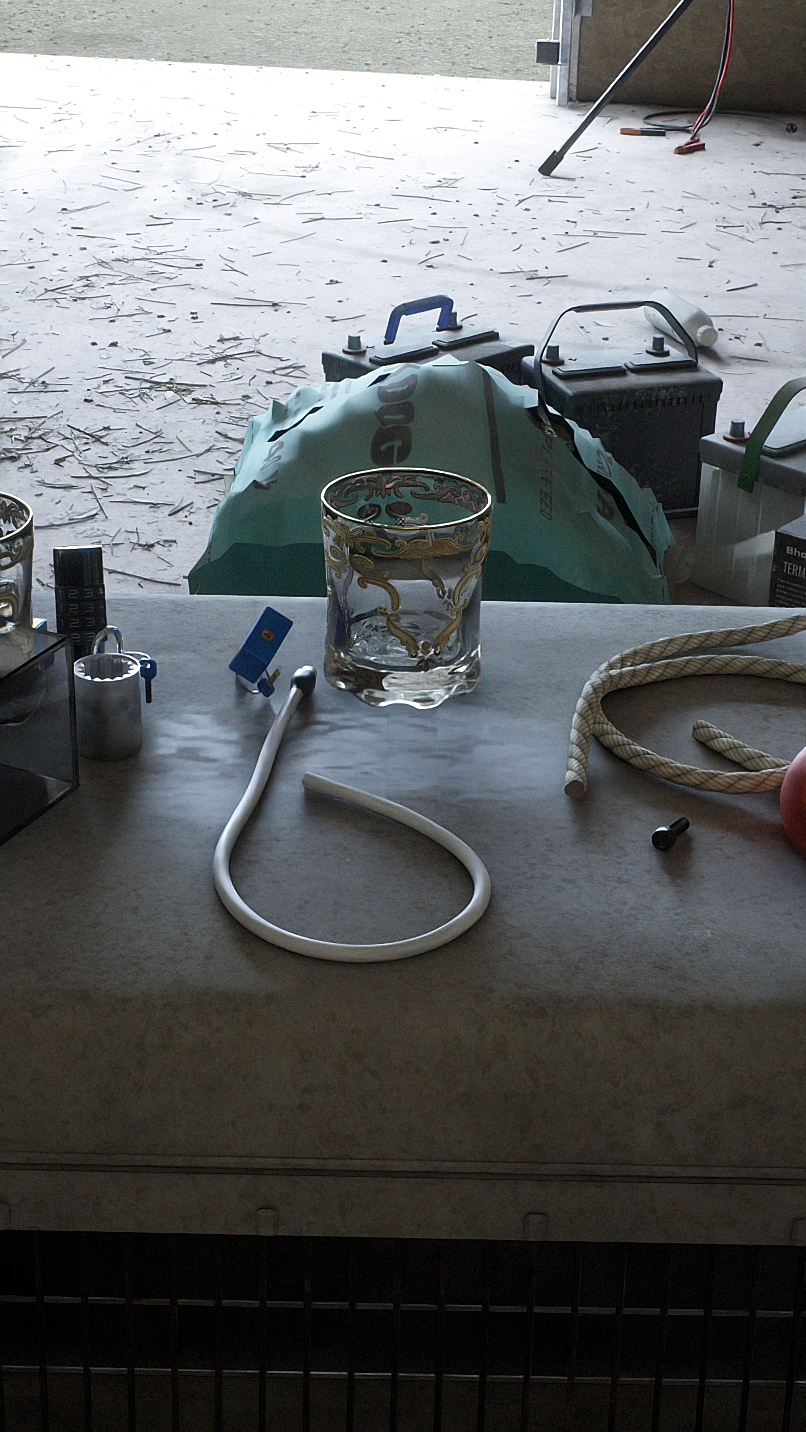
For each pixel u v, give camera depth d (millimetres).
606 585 2630
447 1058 861
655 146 5411
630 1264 1484
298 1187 874
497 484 2620
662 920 929
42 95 5833
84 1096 861
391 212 4729
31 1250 1481
